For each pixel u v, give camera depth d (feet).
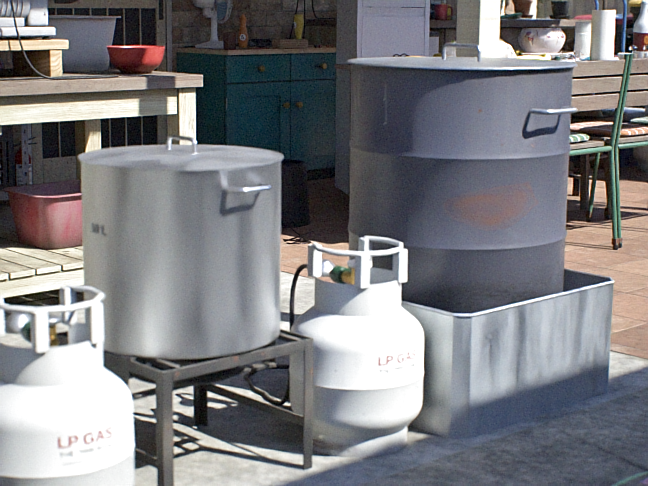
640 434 10.166
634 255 17.359
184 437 9.994
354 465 9.429
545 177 10.323
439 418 10.080
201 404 10.263
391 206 10.343
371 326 9.413
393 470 9.337
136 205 8.393
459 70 9.920
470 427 10.019
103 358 8.815
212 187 8.386
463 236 10.161
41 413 7.573
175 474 9.217
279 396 11.048
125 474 7.961
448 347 9.919
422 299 10.325
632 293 15.089
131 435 8.043
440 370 10.011
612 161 17.592
